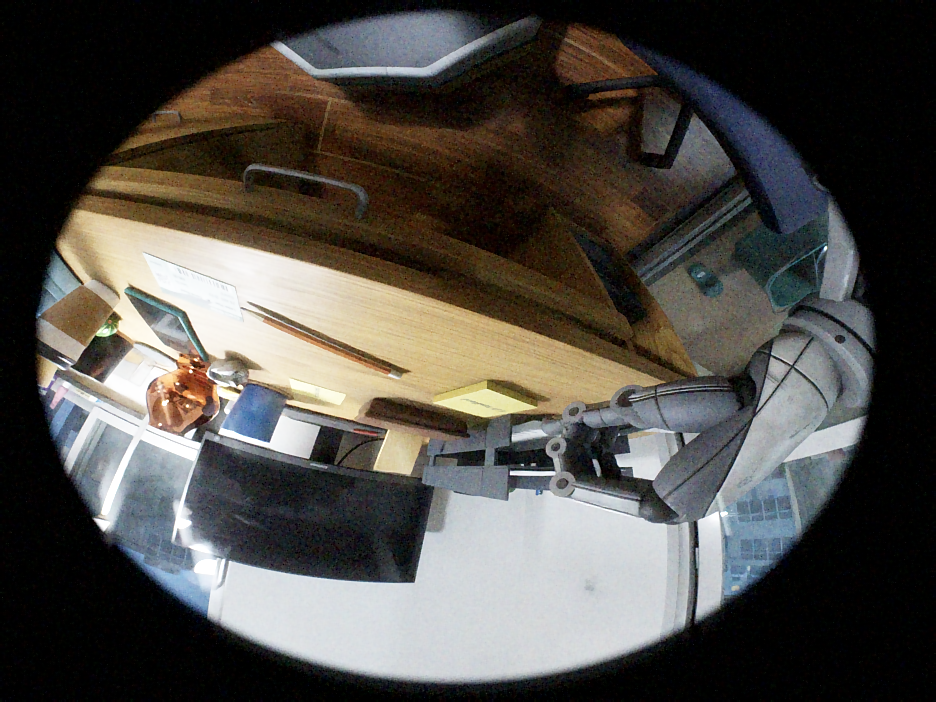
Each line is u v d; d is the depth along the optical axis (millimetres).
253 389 314
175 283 124
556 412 289
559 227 554
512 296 246
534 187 611
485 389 210
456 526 612
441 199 682
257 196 148
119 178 92
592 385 208
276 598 300
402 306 136
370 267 124
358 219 176
